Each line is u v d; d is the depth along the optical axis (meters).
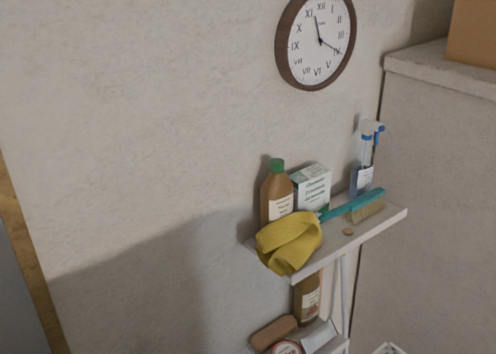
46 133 0.821
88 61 0.817
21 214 0.833
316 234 1.212
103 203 0.954
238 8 0.971
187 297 1.236
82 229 0.947
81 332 1.055
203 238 1.184
